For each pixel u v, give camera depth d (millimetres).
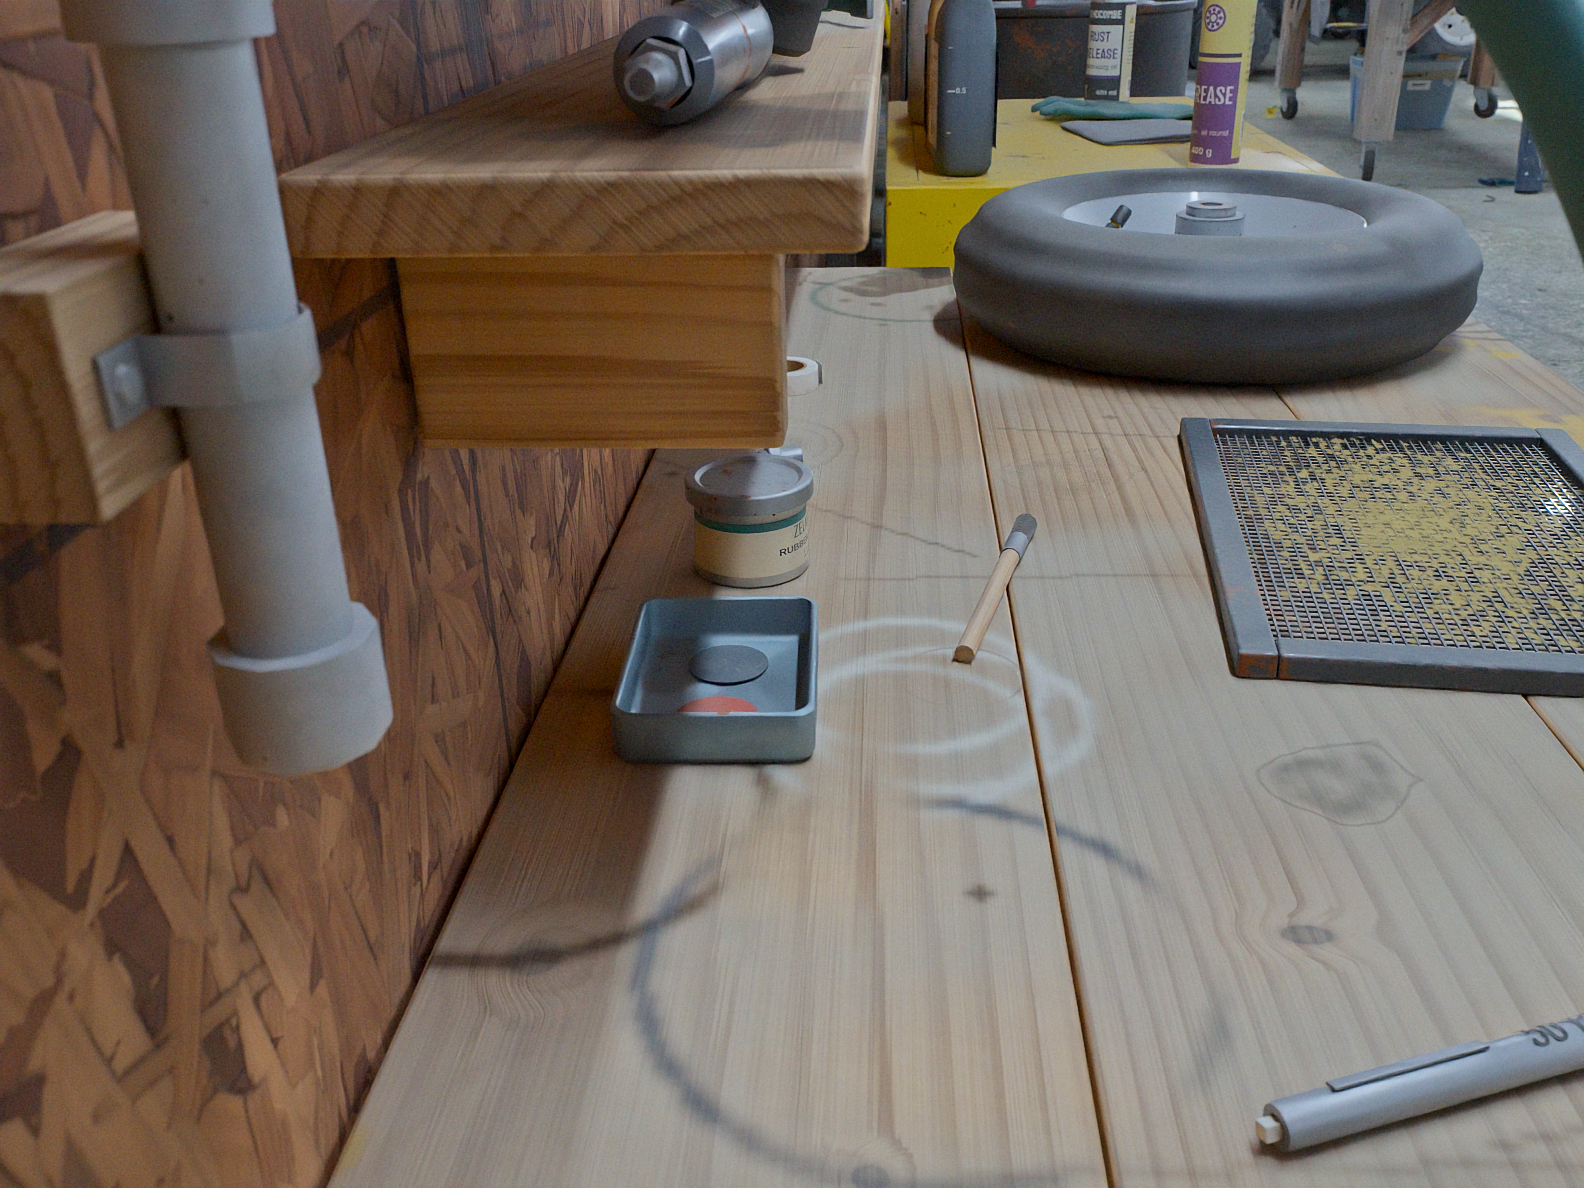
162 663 275
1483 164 7136
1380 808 483
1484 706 543
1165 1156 350
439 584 444
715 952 423
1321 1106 348
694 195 310
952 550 689
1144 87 2667
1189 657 585
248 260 214
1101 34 2032
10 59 226
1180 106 1961
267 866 322
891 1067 379
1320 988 403
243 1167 311
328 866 357
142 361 216
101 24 193
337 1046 364
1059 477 775
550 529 590
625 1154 354
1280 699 552
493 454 504
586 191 311
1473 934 423
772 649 593
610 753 527
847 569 672
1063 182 1092
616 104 424
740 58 405
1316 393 900
